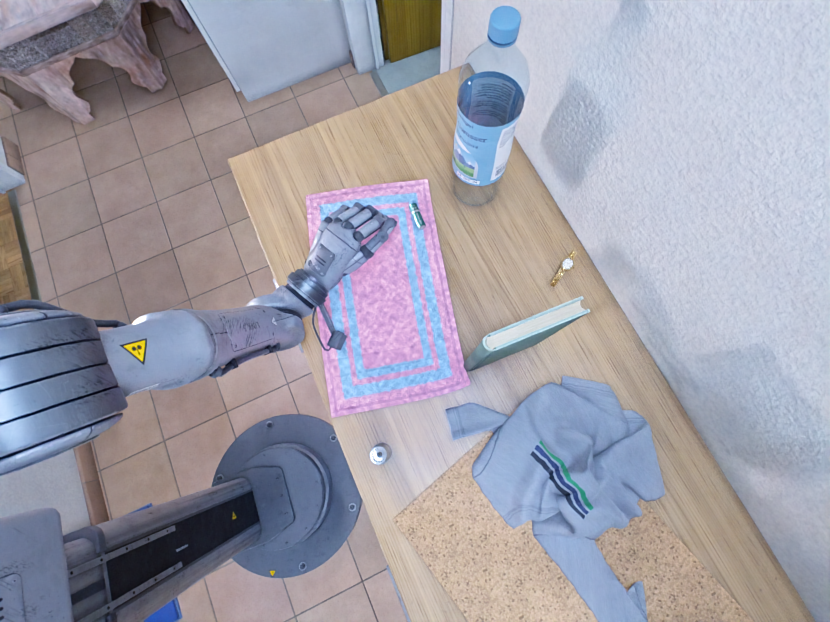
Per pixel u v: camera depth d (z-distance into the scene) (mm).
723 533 585
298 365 1561
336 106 1860
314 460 1378
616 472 597
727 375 513
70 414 237
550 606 564
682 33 377
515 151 751
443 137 762
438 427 629
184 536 928
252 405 1526
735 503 595
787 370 428
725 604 561
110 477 1470
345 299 680
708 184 420
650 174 489
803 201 342
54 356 237
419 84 793
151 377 307
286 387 1541
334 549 1356
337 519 1379
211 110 1866
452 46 846
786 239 369
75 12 1483
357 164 750
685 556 577
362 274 691
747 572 572
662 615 559
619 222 583
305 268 595
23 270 1681
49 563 439
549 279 687
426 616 565
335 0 1633
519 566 577
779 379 442
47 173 1797
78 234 1718
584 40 495
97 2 1499
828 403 401
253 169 751
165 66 1935
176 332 330
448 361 651
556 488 578
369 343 661
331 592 1365
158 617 1338
